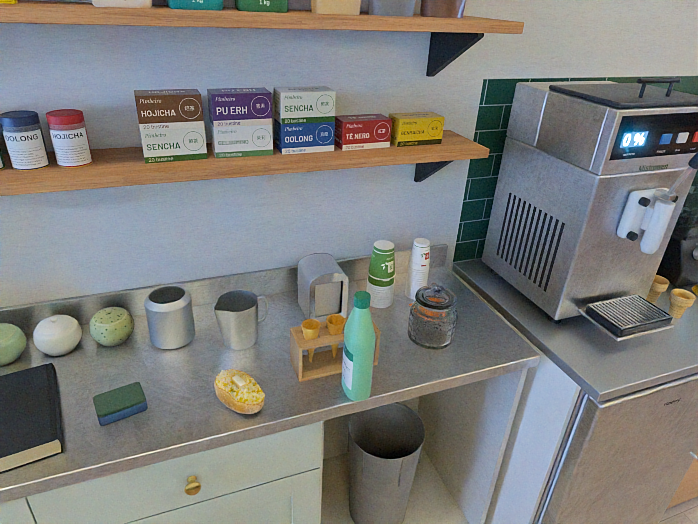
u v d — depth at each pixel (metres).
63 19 0.809
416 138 1.269
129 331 1.231
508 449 1.538
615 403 1.214
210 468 1.055
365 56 1.261
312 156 1.158
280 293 1.478
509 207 1.479
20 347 1.157
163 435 1.000
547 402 1.341
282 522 1.243
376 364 1.215
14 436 0.931
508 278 1.528
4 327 1.160
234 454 1.061
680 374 1.262
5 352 1.128
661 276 1.523
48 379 1.067
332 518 1.701
